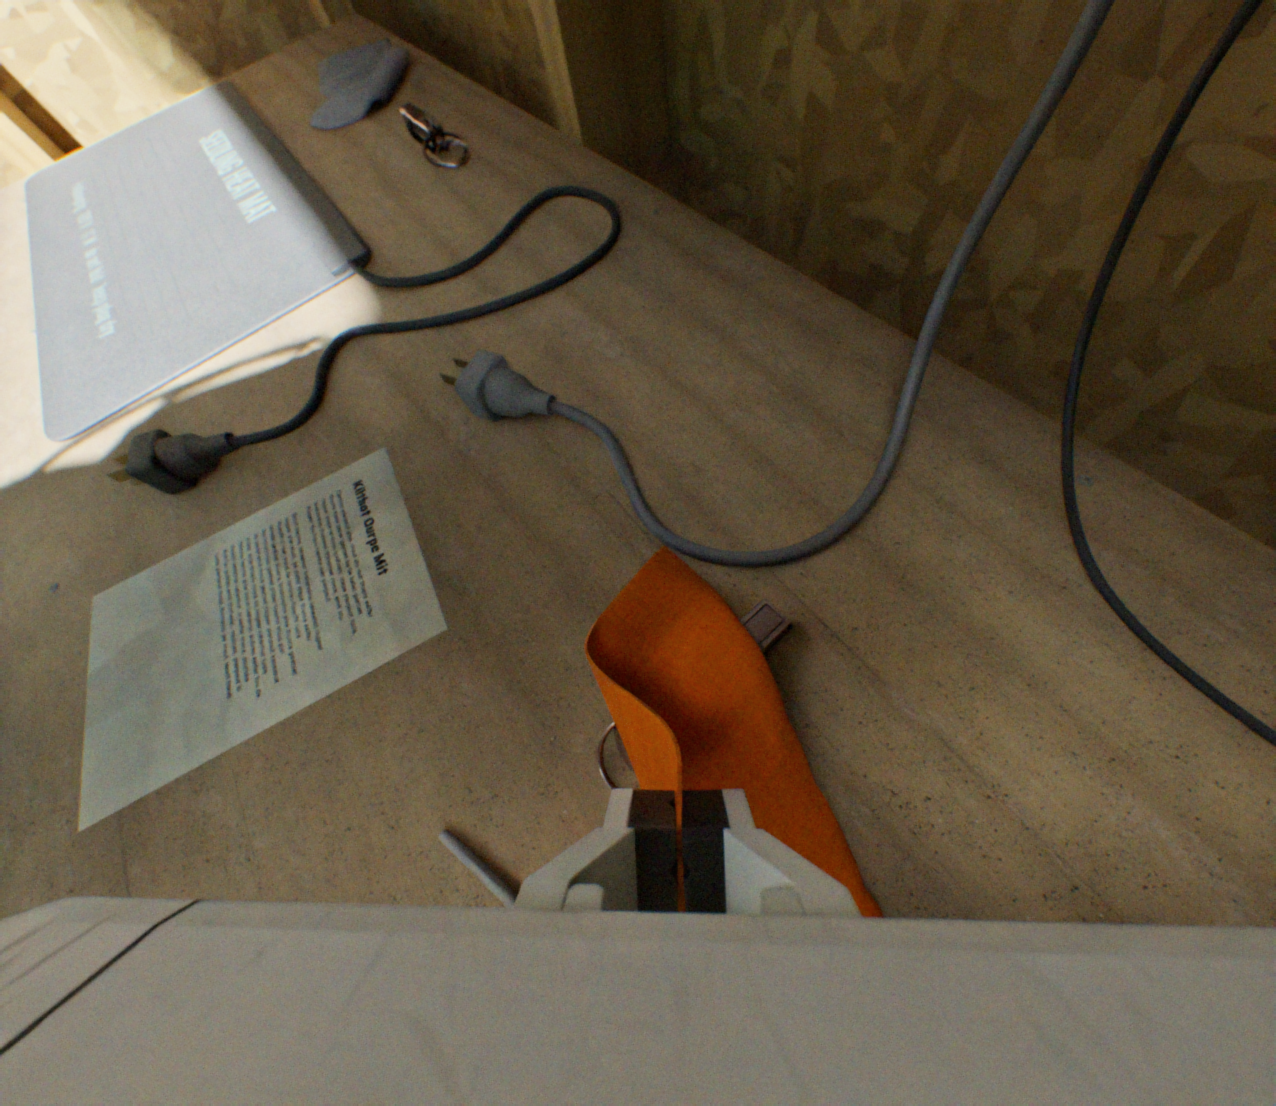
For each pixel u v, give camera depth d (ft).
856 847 0.513
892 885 0.495
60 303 1.310
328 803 0.624
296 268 1.188
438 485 0.826
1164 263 0.711
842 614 0.621
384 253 1.174
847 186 1.035
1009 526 0.635
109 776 0.690
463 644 0.690
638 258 1.005
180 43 1.988
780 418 0.770
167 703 0.726
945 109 0.815
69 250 1.446
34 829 0.675
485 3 1.724
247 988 0.169
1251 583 0.560
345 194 1.338
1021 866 0.484
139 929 0.198
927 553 0.637
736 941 0.180
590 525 0.741
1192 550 0.586
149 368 1.104
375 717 0.664
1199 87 0.435
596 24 1.092
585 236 1.069
